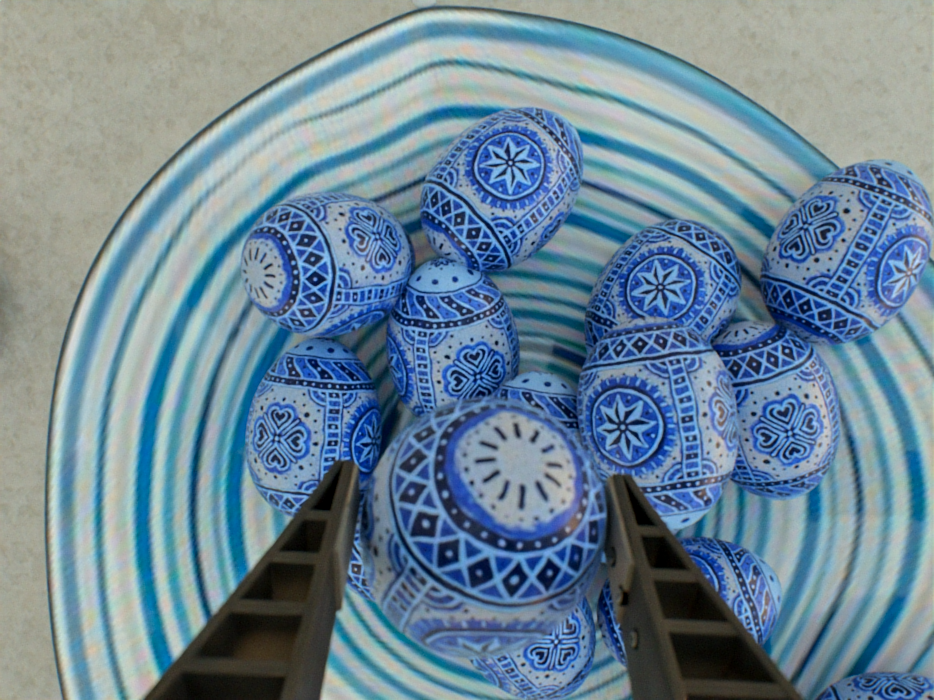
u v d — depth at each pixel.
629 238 0.304
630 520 0.142
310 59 0.270
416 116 0.286
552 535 0.130
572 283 0.309
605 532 0.145
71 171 0.350
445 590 0.132
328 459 0.260
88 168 0.349
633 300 0.260
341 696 0.301
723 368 0.232
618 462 0.227
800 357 0.252
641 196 0.299
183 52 0.348
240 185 0.275
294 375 0.264
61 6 0.350
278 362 0.273
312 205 0.243
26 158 0.350
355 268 0.241
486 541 0.128
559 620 0.142
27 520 0.349
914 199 0.246
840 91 0.341
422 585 0.133
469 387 0.262
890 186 0.247
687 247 0.260
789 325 0.264
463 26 0.275
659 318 0.239
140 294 0.274
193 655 0.110
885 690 0.261
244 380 0.298
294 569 0.129
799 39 0.341
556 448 0.137
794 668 0.302
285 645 0.122
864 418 0.287
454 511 0.129
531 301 0.311
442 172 0.254
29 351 0.350
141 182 0.349
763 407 0.249
